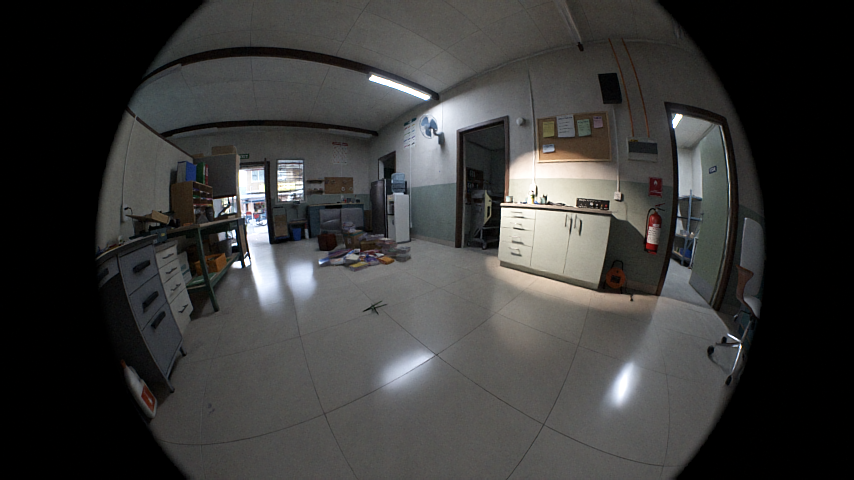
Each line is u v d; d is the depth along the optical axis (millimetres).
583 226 1496
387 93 2953
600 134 1423
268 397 518
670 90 594
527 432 461
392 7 1057
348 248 3009
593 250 1450
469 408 600
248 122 2677
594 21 704
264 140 3492
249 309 1134
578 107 1515
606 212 1297
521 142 2172
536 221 1859
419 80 2581
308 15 890
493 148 5594
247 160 3329
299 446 366
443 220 3519
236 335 821
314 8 822
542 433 442
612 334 876
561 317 1163
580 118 1534
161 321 344
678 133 1457
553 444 387
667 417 225
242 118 2494
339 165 5056
